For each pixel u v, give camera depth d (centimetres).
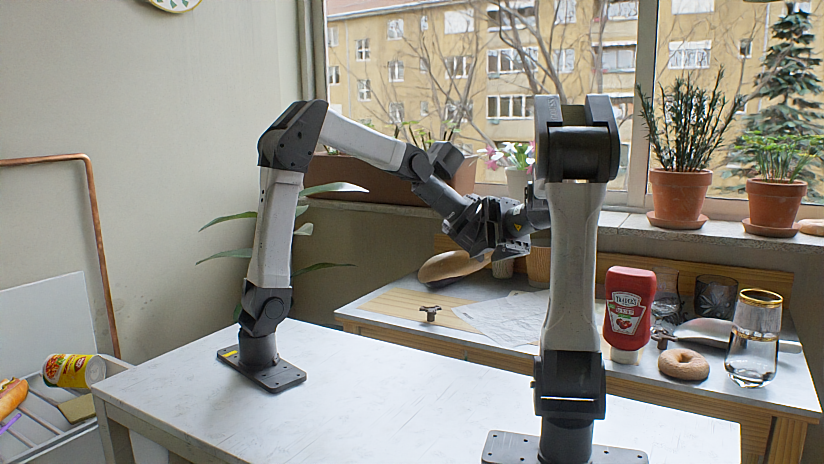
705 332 100.7
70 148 122.4
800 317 115.0
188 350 97.2
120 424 85.6
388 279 172.8
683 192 116.2
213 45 154.7
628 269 91.1
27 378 115.5
